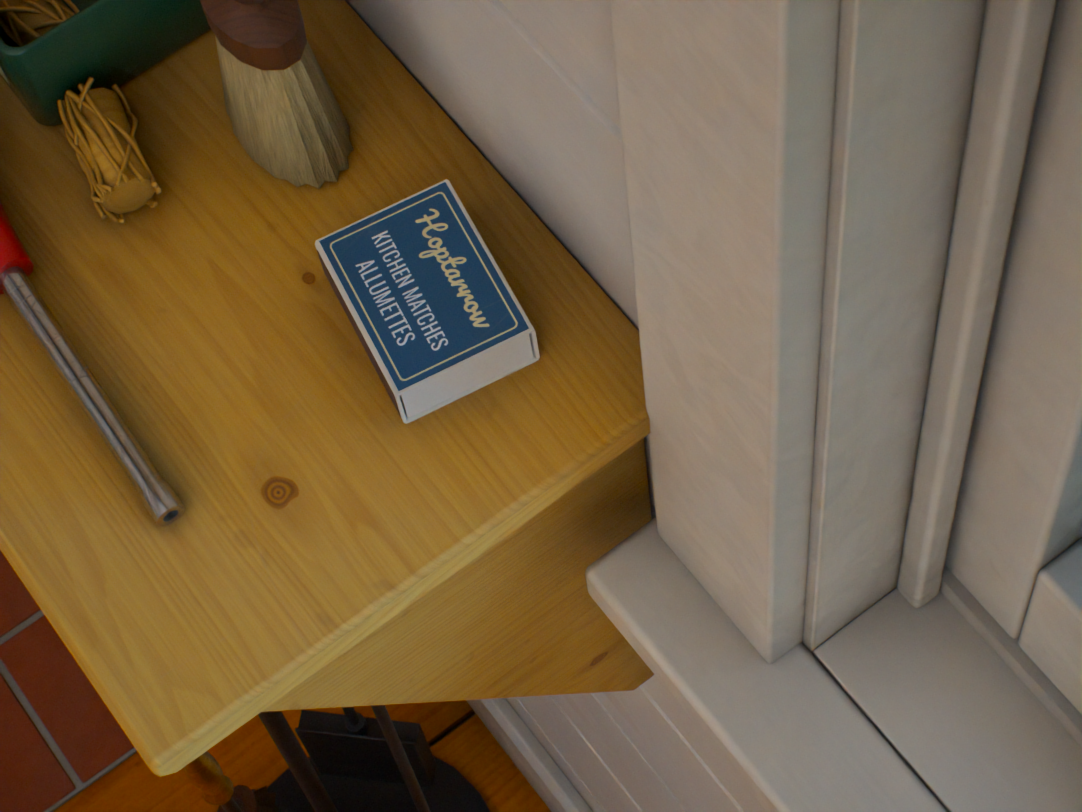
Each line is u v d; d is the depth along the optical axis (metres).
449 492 0.770
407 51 0.839
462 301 0.778
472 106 0.807
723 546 0.798
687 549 0.846
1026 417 0.694
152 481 0.770
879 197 0.577
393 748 1.398
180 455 0.785
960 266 0.629
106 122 0.821
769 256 0.582
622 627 0.869
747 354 0.646
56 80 0.829
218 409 0.792
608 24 0.637
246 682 0.745
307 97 0.794
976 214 0.601
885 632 0.848
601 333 0.793
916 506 0.779
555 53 0.692
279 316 0.807
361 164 0.833
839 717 0.835
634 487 0.902
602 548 0.929
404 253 0.788
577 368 0.787
